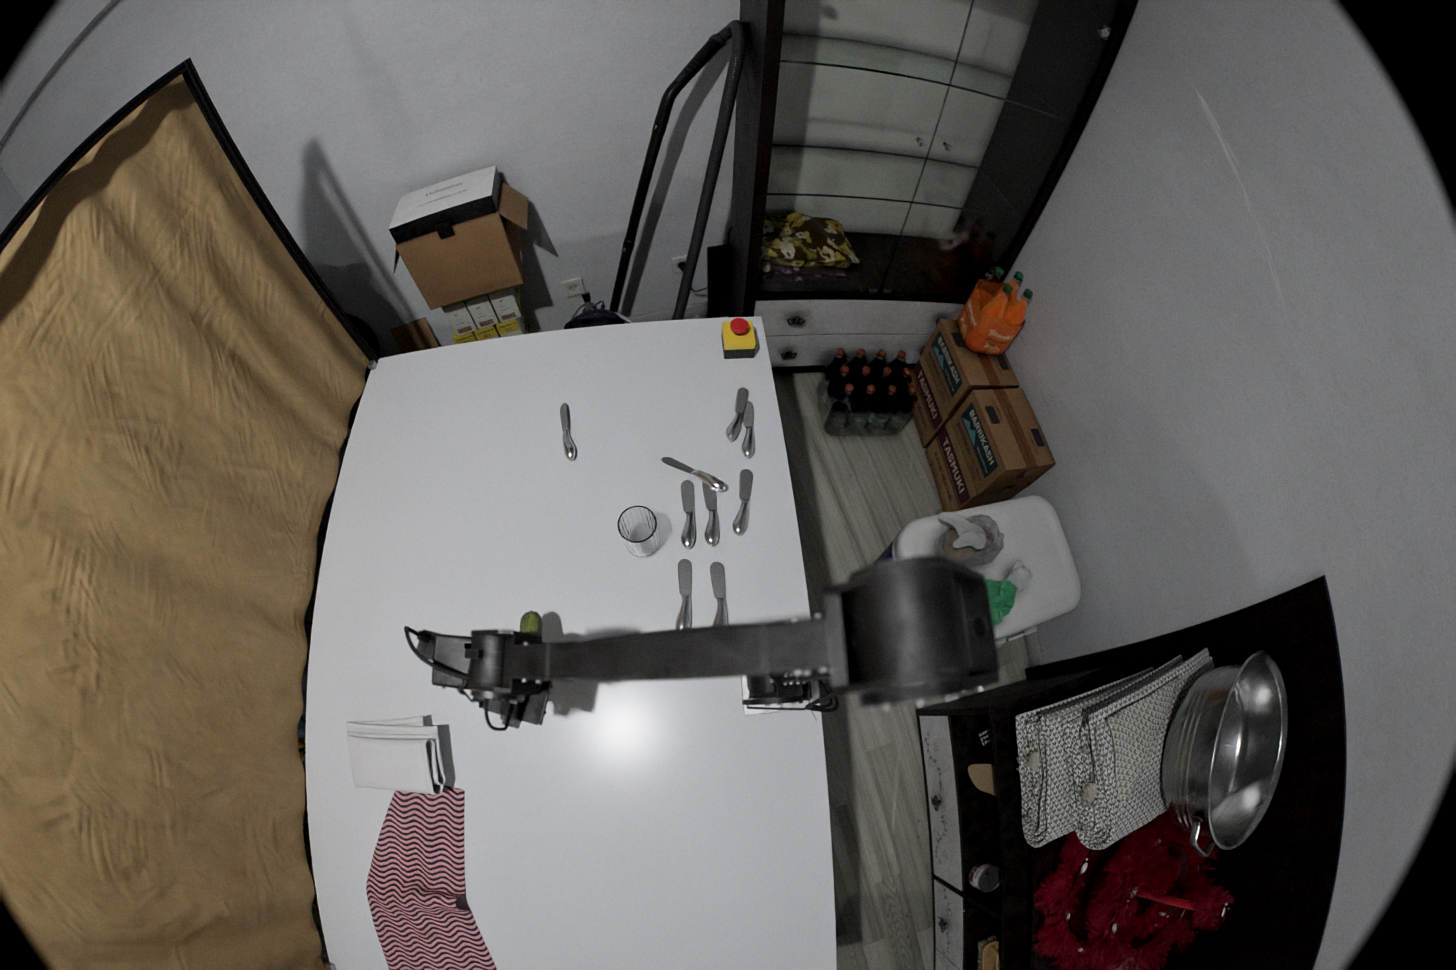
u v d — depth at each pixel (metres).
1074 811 0.619
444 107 0.983
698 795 0.699
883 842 1.235
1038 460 1.318
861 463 1.805
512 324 1.630
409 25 0.717
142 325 0.382
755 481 0.934
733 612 0.830
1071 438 1.236
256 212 0.599
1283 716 0.395
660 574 0.860
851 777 1.338
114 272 0.299
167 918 0.203
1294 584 0.456
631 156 1.340
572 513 0.909
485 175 1.153
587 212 1.496
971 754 1.109
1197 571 0.754
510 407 1.014
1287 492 0.484
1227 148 0.422
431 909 0.560
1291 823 0.287
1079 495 1.219
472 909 0.589
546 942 0.572
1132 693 0.627
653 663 0.345
